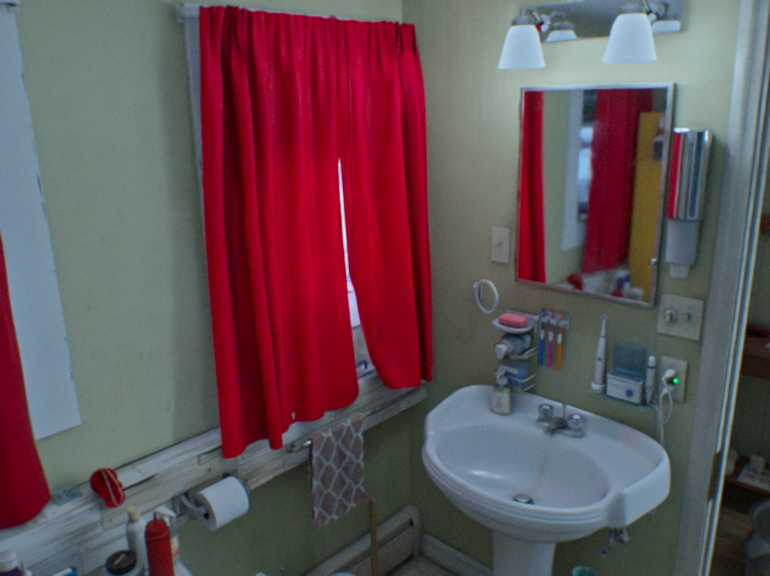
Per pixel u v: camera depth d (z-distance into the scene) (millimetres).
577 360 1968
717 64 1526
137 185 1585
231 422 1766
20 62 1331
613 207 1758
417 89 2062
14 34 1313
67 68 1419
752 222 1581
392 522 2546
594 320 1900
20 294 1411
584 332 1931
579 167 1801
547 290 1989
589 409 1976
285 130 1784
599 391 1875
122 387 1648
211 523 1677
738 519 2818
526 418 2033
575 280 1886
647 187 1682
